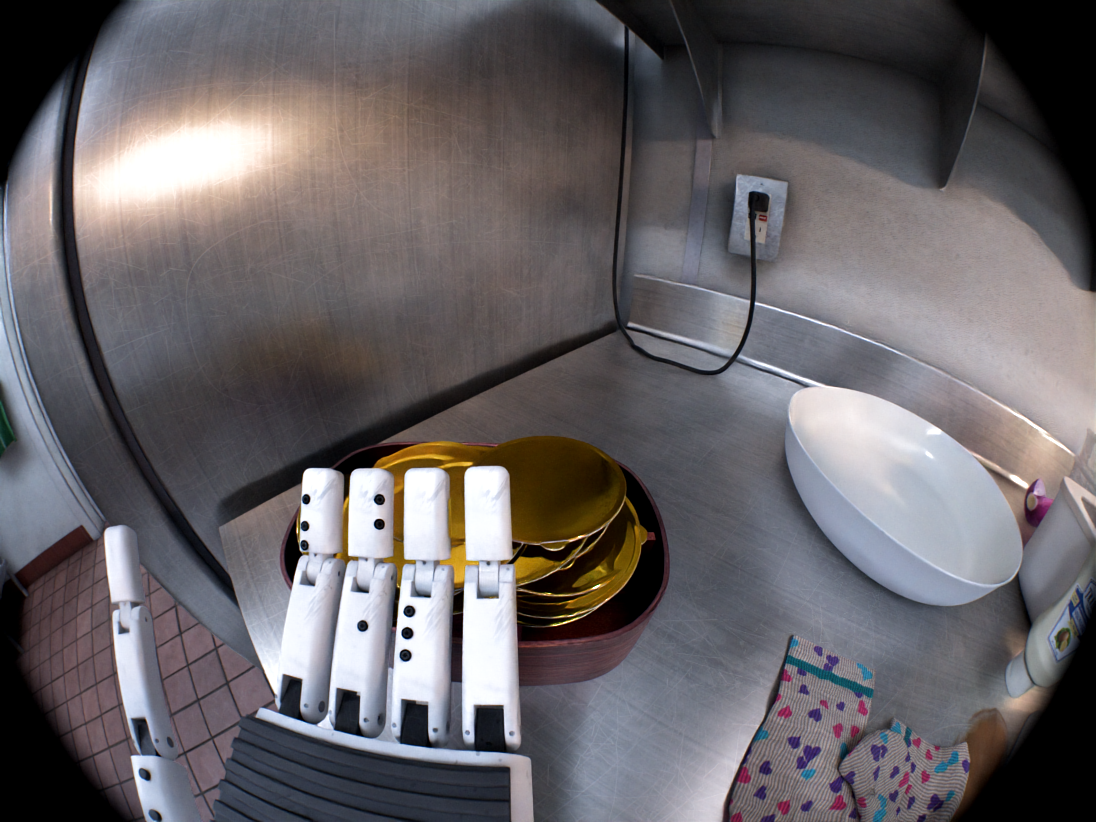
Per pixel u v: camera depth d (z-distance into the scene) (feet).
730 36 0.954
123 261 0.348
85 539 2.382
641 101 1.518
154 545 0.539
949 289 0.877
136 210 0.328
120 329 0.390
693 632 0.544
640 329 2.106
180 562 0.612
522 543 0.441
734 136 1.321
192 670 1.902
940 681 0.268
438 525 0.323
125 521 0.460
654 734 0.386
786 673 0.425
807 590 0.583
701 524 0.782
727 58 1.092
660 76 1.367
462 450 0.649
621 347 1.818
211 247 0.518
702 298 1.784
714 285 1.780
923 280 0.973
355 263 0.835
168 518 0.583
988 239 0.598
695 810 0.260
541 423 1.164
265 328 0.702
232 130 0.425
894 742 0.202
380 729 0.214
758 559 0.676
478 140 0.948
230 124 0.412
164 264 0.438
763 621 0.541
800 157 1.159
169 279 0.461
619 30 1.124
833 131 0.973
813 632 0.494
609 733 0.395
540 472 0.560
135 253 0.367
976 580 0.394
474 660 0.252
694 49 0.916
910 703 0.272
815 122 1.010
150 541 0.528
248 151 0.483
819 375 1.490
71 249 0.222
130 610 0.167
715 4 0.725
